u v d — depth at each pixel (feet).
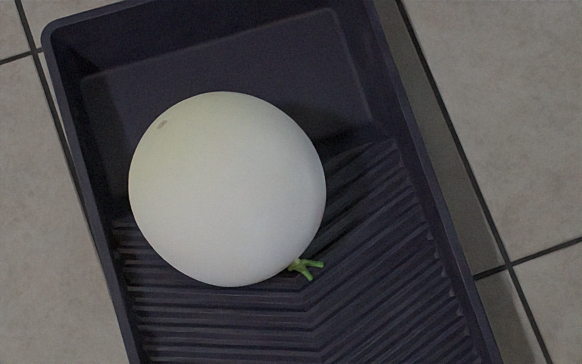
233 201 3.251
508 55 4.024
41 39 3.731
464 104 3.978
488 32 4.045
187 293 3.635
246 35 4.032
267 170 3.277
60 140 3.949
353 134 3.898
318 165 3.428
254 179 3.261
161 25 3.882
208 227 3.270
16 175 3.910
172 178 3.273
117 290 3.514
